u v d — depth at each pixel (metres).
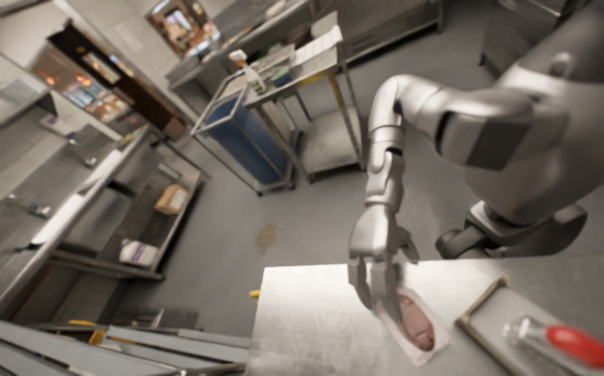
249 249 1.760
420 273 0.354
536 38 1.089
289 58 1.165
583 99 0.187
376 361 0.315
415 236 1.228
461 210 1.195
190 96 3.483
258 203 2.048
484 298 0.273
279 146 2.080
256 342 0.412
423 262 0.361
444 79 1.855
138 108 3.799
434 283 0.337
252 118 1.617
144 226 2.512
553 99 0.198
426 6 2.425
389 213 0.311
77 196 1.938
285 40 1.501
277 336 0.401
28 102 1.624
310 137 1.989
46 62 7.110
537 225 0.426
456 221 1.175
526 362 0.222
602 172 0.227
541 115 0.194
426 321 0.293
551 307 0.268
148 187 2.631
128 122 4.210
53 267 1.811
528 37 1.141
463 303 0.308
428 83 0.293
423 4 2.488
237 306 1.502
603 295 0.255
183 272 1.973
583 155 0.210
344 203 1.588
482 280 0.313
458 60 1.912
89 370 0.437
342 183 1.708
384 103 0.361
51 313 1.757
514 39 1.250
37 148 1.848
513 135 0.200
